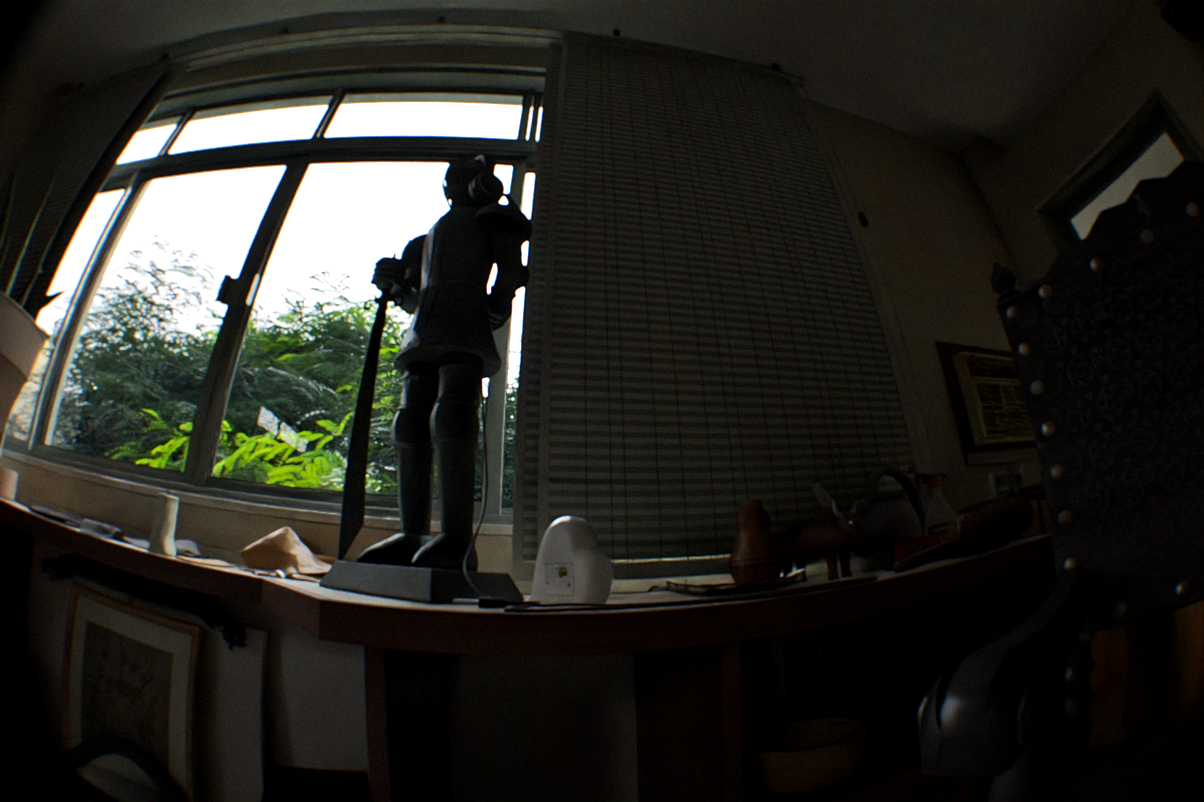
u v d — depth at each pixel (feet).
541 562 2.201
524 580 2.792
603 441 3.128
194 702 1.926
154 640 2.064
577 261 3.659
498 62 5.323
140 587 2.244
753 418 3.393
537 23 5.220
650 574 2.827
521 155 4.914
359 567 1.985
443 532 2.231
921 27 4.252
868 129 6.345
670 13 4.543
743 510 2.755
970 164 6.676
